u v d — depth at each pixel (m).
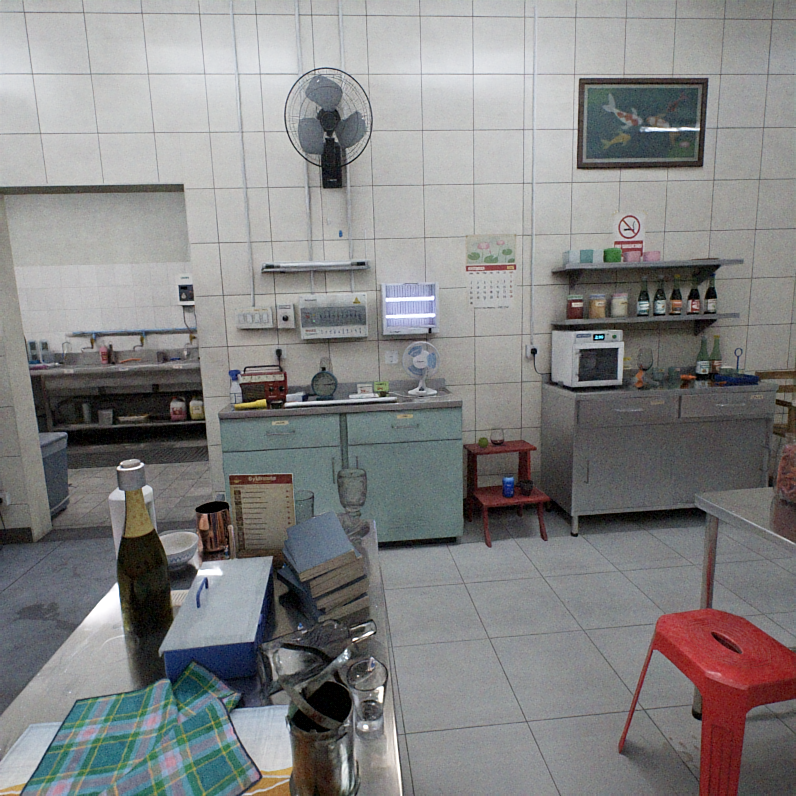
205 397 2.888
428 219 2.838
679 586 2.237
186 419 5.275
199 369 5.111
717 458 2.758
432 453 2.588
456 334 2.953
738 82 2.865
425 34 2.688
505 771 1.373
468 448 2.863
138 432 5.756
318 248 2.812
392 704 0.707
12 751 0.650
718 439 2.741
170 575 1.087
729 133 2.906
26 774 0.616
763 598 2.124
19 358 2.869
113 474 4.196
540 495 2.742
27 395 2.926
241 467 2.515
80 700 0.734
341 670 0.778
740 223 2.993
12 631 2.085
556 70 2.772
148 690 0.741
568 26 2.743
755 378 2.744
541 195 2.870
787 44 2.855
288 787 0.586
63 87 2.583
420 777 1.365
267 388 2.694
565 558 2.522
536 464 3.121
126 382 5.070
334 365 2.920
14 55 2.542
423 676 1.742
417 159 2.783
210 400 2.892
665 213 2.948
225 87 2.646
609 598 2.165
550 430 2.937
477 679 1.719
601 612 2.068
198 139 2.674
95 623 0.923
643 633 1.927
